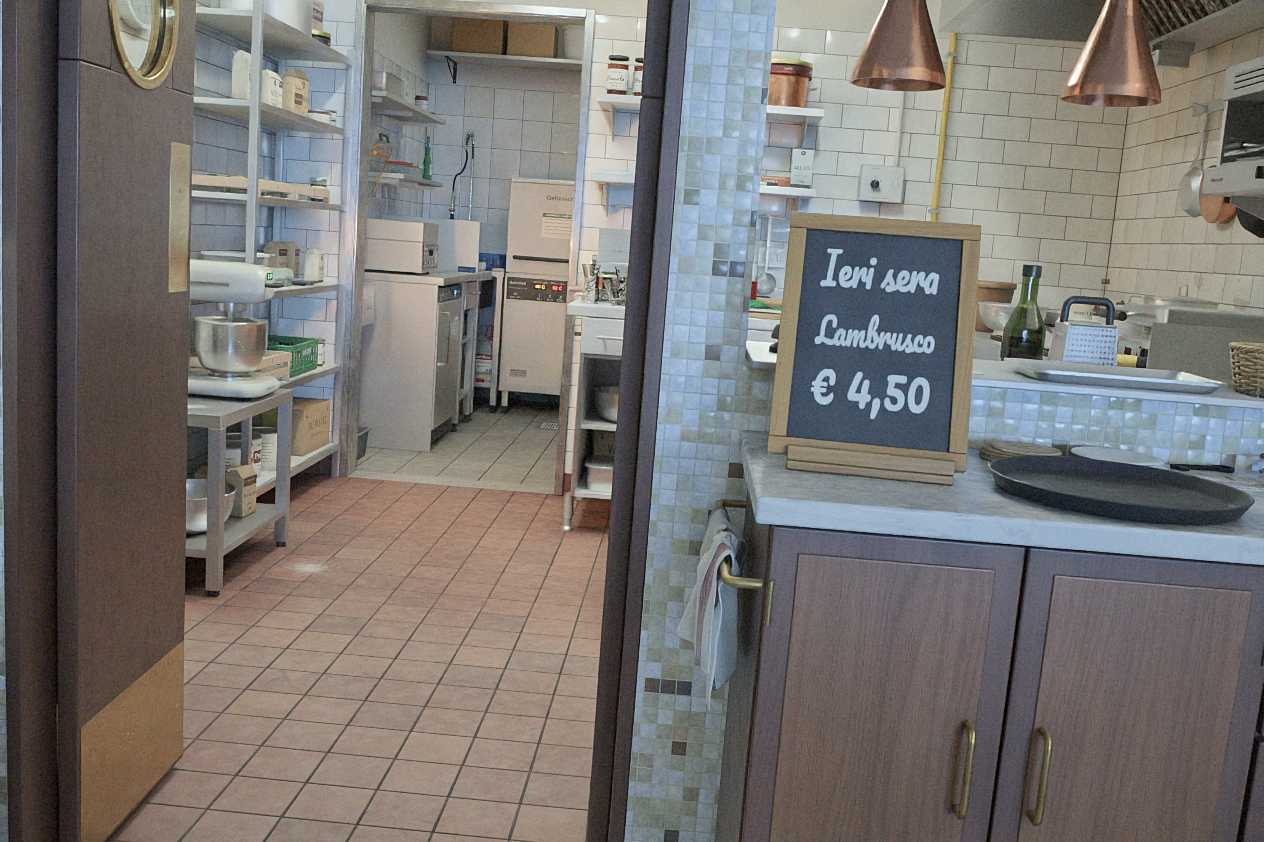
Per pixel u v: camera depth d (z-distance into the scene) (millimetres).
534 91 7927
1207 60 4214
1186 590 1276
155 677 2297
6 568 1833
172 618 2366
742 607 1635
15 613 1844
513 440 6654
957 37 4970
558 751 2696
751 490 1375
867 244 1508
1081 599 1284
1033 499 1347
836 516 1269
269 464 4633
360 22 5076
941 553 1287
